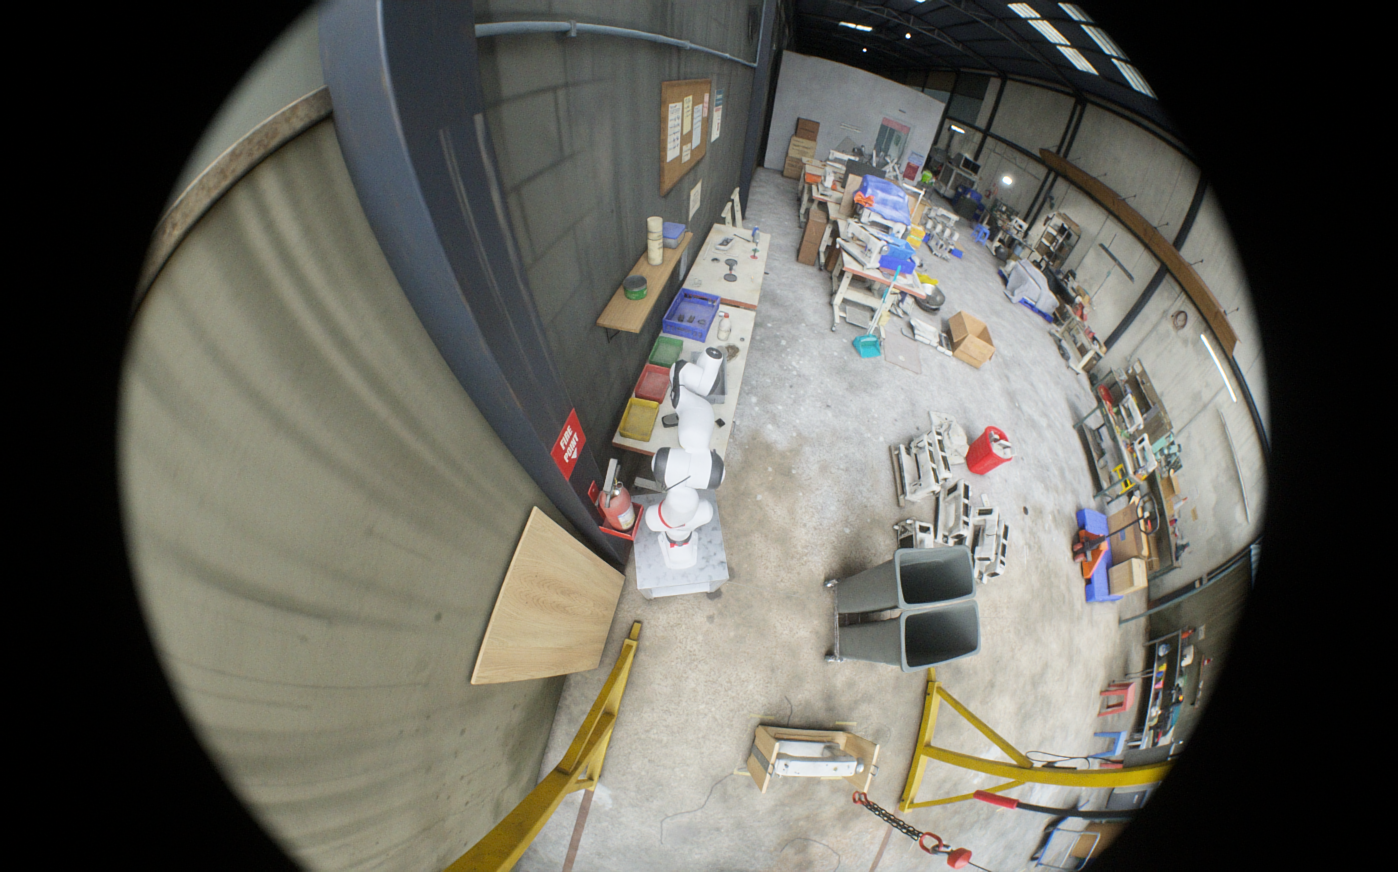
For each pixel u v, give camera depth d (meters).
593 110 0.659
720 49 1.330
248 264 0.119
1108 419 2.352
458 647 0.694
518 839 0.333
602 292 1.167
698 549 1.552
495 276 0.441
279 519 0.231
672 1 0.615
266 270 0.150
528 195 0.603
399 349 0.426
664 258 1.428
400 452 0.476
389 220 0.278
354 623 0.364
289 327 0.214
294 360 0.235
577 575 1.373
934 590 1.524
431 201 0.270
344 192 0.215
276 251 0.154
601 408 1.485
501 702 0.936
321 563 0.306
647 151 1.088
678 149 1.366
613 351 1.449
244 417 0.167
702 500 1.279
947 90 7.875
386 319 0.381
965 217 7.089
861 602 1.589
